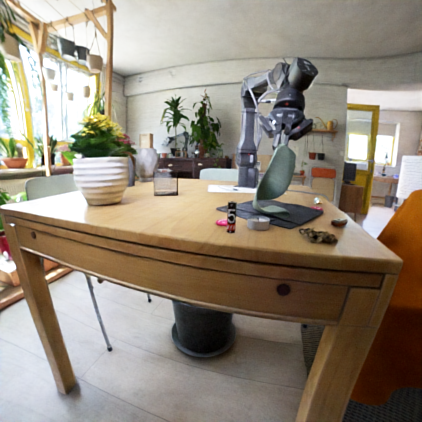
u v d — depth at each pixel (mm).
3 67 1313
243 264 285
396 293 551
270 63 2702
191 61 2917
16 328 871
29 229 431
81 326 944
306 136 2917
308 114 2833
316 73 406
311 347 871
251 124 820
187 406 615
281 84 494
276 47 2372
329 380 291
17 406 598
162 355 840
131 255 342
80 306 1098
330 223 386
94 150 447
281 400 635
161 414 584
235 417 583
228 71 2893
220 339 866
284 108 448
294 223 371
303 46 2265
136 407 599
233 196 661
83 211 430
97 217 388
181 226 352
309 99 2775
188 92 3241
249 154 853
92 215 401
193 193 701
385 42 2007
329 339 288
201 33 2138
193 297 326
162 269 330
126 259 348
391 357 521
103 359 774
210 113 3230
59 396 615
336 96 2650
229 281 301
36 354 752
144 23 1902
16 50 1268
